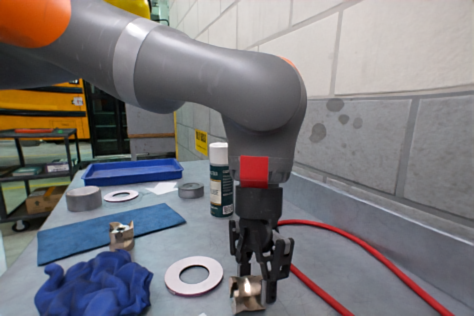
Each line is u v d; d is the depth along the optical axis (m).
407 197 0.510
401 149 0.513
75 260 0.525
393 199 0.538
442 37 0.450
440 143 0.455
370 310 0.406
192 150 2.085
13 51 0.407
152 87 0.366
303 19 0.741
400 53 0.503
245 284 0.386
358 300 0.423
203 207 0.784
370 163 0.577
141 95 0.384
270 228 0.370
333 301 0.404
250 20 1.024
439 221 0.469
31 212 2.574
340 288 0.448
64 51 0.367
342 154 0.648
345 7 0.611
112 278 0.406
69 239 0.583
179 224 0.674
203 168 1.257
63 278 0.437
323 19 0.673
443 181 0.456
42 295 0.399
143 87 0.373
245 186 0.377
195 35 1.724
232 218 0.710
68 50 0.366
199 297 0.424
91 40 0.362
